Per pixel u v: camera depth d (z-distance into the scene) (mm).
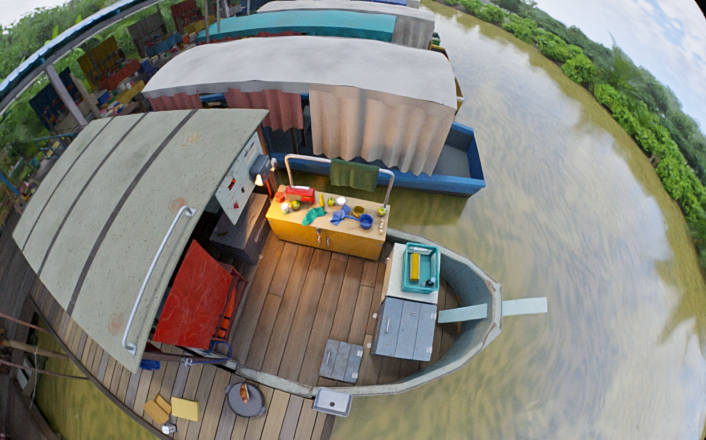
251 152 1729
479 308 1775
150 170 1434
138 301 883
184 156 1490
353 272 2446
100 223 1195
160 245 1036
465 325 1999
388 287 1912
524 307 1470
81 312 870
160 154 1519
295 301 2283
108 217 1221
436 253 1903
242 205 1788
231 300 2113
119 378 1651
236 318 2168
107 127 1869
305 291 2337
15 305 1663
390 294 1882
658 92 10046
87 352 1708
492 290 1678
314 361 1995
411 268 1926
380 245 2122
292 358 2002
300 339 2097
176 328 1148
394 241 2601
